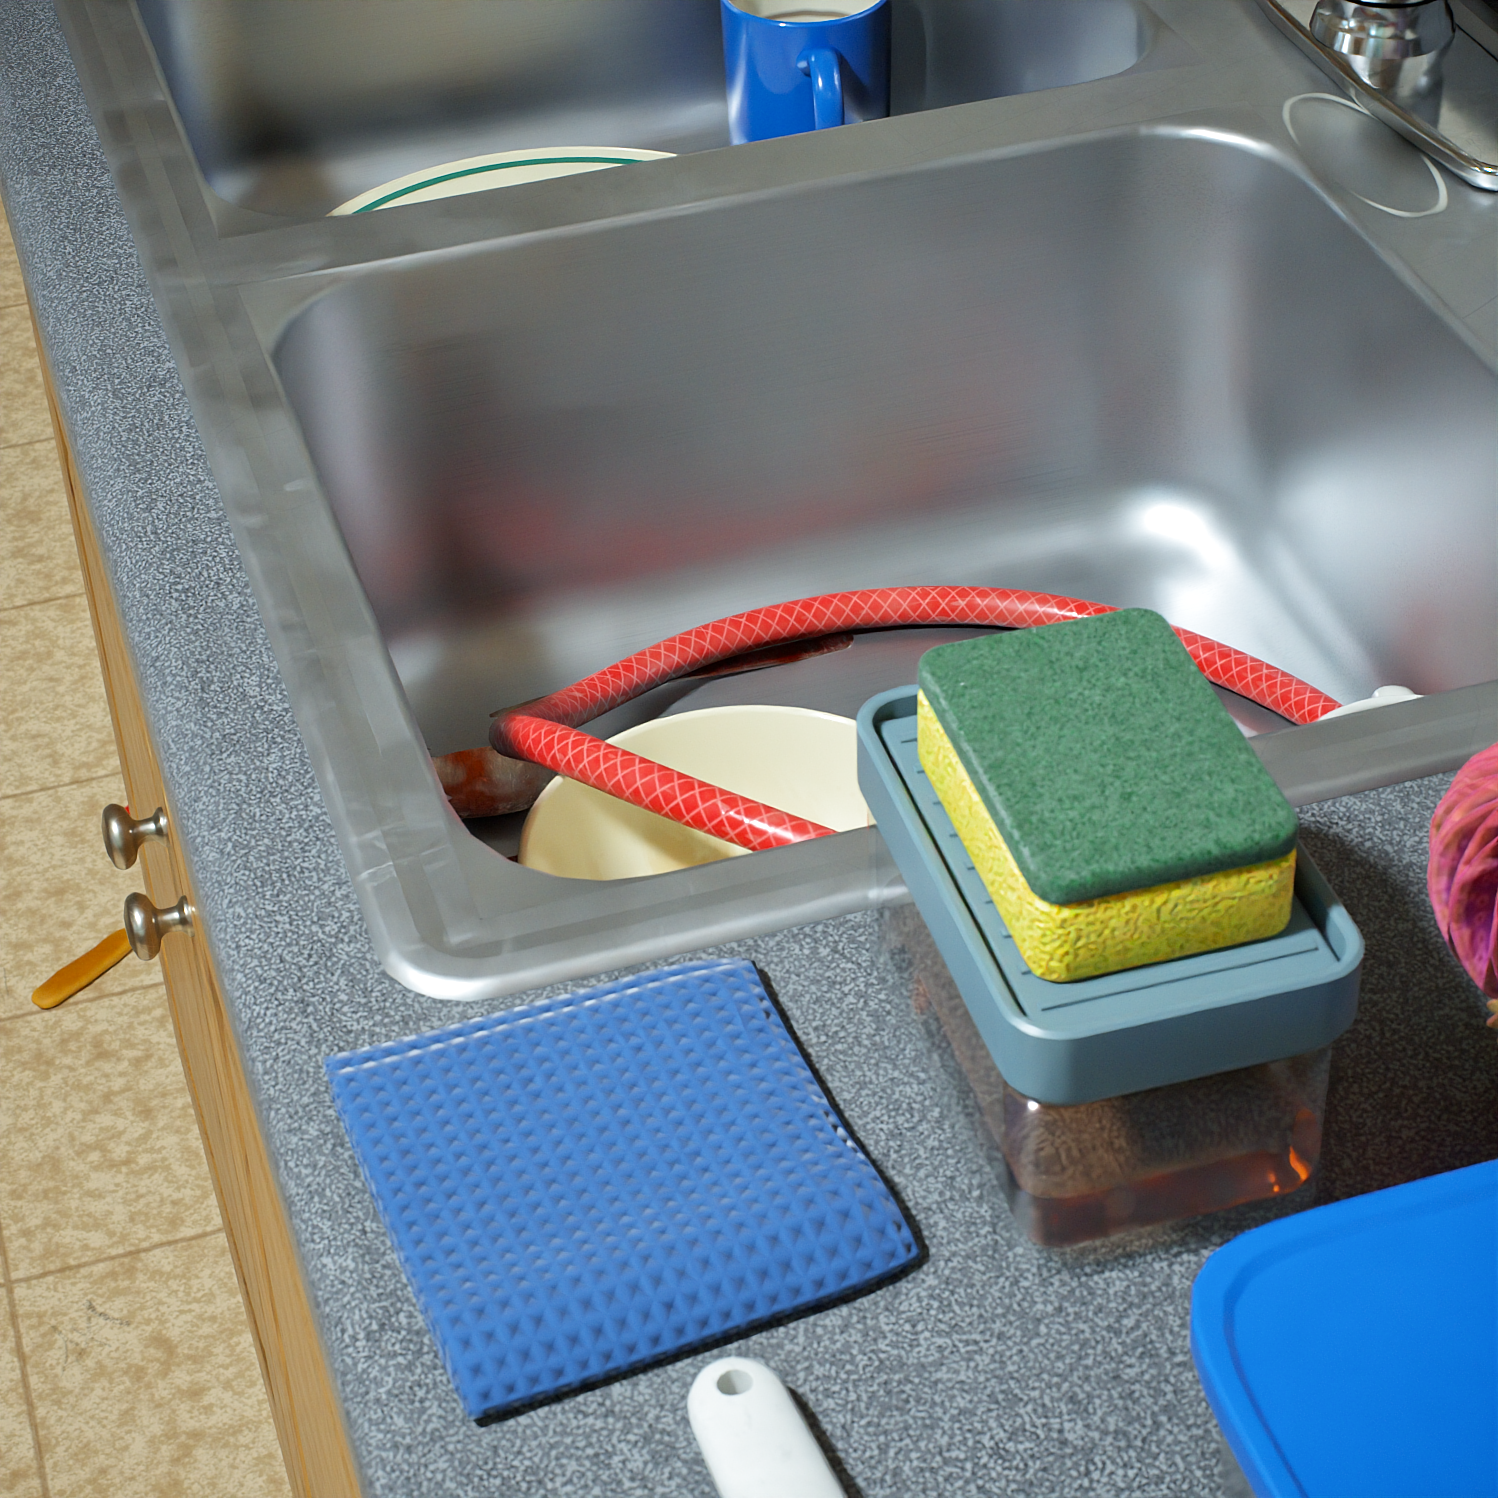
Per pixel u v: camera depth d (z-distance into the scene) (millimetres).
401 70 1552
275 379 1096
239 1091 1273
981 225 1225
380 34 1538
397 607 1228
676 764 1082
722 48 1598
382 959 858
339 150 1562
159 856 1587
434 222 1180
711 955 856
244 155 1548
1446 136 1182
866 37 1514
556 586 1254
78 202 1207
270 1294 1441
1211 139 1220
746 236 1196
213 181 1540
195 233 1180
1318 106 1230
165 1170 2075
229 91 1528
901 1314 753
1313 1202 777
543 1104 801
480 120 1577
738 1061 810
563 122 1589
